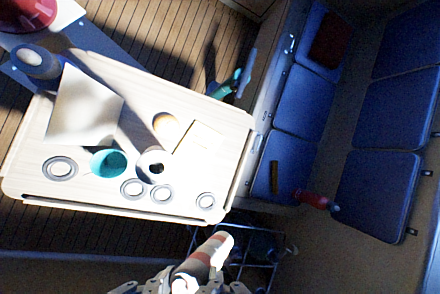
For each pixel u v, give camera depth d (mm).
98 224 1091
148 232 1191
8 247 959
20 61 250
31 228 985
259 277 1000
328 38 960
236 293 144
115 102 453
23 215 971
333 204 773
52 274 916
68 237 1043
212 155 574
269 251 969
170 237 1241
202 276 184
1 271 858
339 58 993
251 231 1089
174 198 546
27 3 455
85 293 863
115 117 471
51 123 284
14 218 959
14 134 944
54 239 1021
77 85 317
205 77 1273
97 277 971
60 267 970
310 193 890
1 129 926
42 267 940
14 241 963
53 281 879
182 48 1211
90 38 1026
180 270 184
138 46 1121
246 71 776
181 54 1211
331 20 961
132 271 1080
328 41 961
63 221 1032
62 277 914
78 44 1008
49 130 283
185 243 1283
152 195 524
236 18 1338
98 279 960
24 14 468
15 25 476
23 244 976
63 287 863
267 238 1022
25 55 238
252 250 1010
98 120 402
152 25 1143
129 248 1156
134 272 1077
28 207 976
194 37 1235
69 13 521
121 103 483
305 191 918
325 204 799
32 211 983
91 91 356
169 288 187
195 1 1226
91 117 376
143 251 1185
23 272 884
